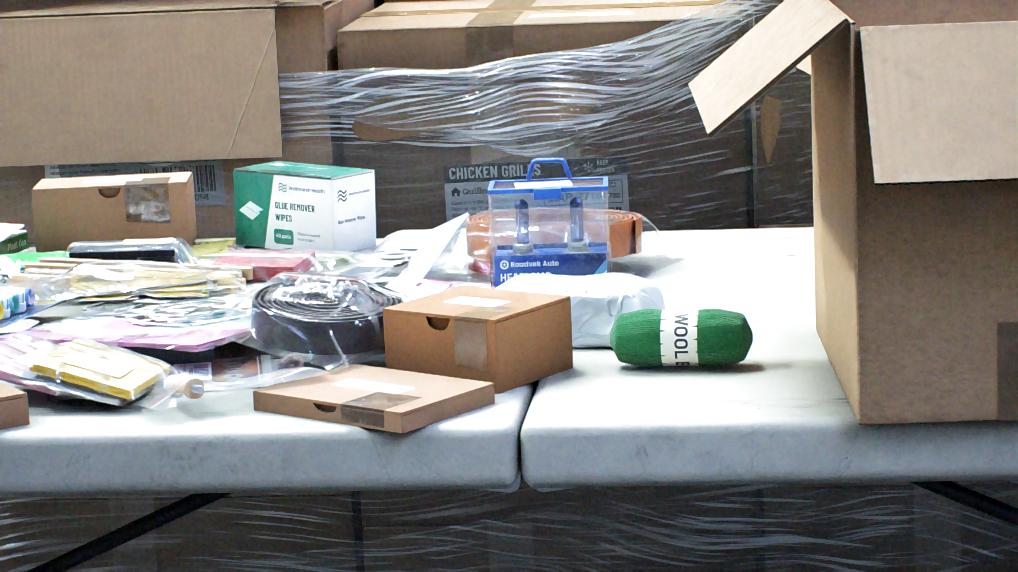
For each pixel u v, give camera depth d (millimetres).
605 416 1741
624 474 1727
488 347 1816
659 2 2834
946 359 1676
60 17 2658
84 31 2658
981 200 1656
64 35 2660
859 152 1652
